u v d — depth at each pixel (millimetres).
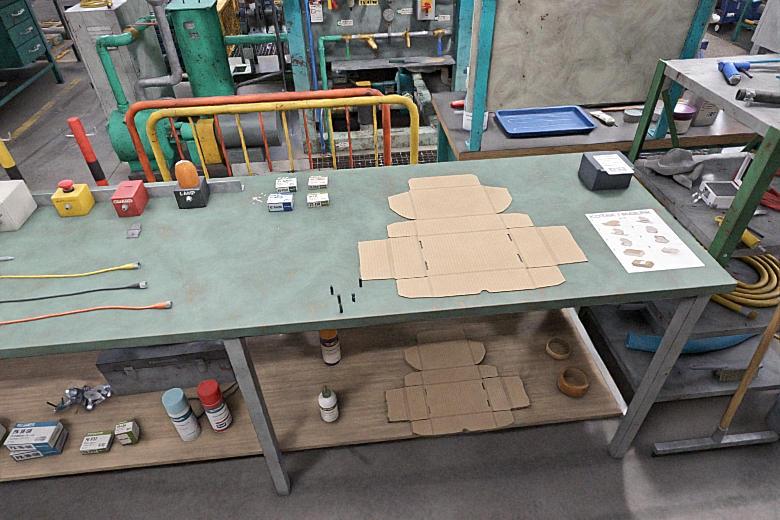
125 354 1649
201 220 1435
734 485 1660
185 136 3252
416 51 3317
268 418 1420
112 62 2978
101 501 1667
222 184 1534
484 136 1822
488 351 1854
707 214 1486
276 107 1755
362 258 1277
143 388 1724
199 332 1096
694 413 1876
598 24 1511
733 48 5292
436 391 1706
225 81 3469
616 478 1688
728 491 1645
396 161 3501
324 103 1765
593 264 1241
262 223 1416
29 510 1649
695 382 1842
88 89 4762
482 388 1711
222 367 1712
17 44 4293
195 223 1424
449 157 2253
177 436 1608
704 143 1805
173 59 2969
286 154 3459
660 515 1591
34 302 1180
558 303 1156
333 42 3227
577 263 1246
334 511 1624
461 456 1763
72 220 1450
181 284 1218
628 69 1612
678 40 1568
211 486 1699
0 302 1179
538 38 1519
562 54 1558
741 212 1265
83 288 1215
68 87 4817
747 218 1280
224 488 1692
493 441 1805
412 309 1132
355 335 1931
